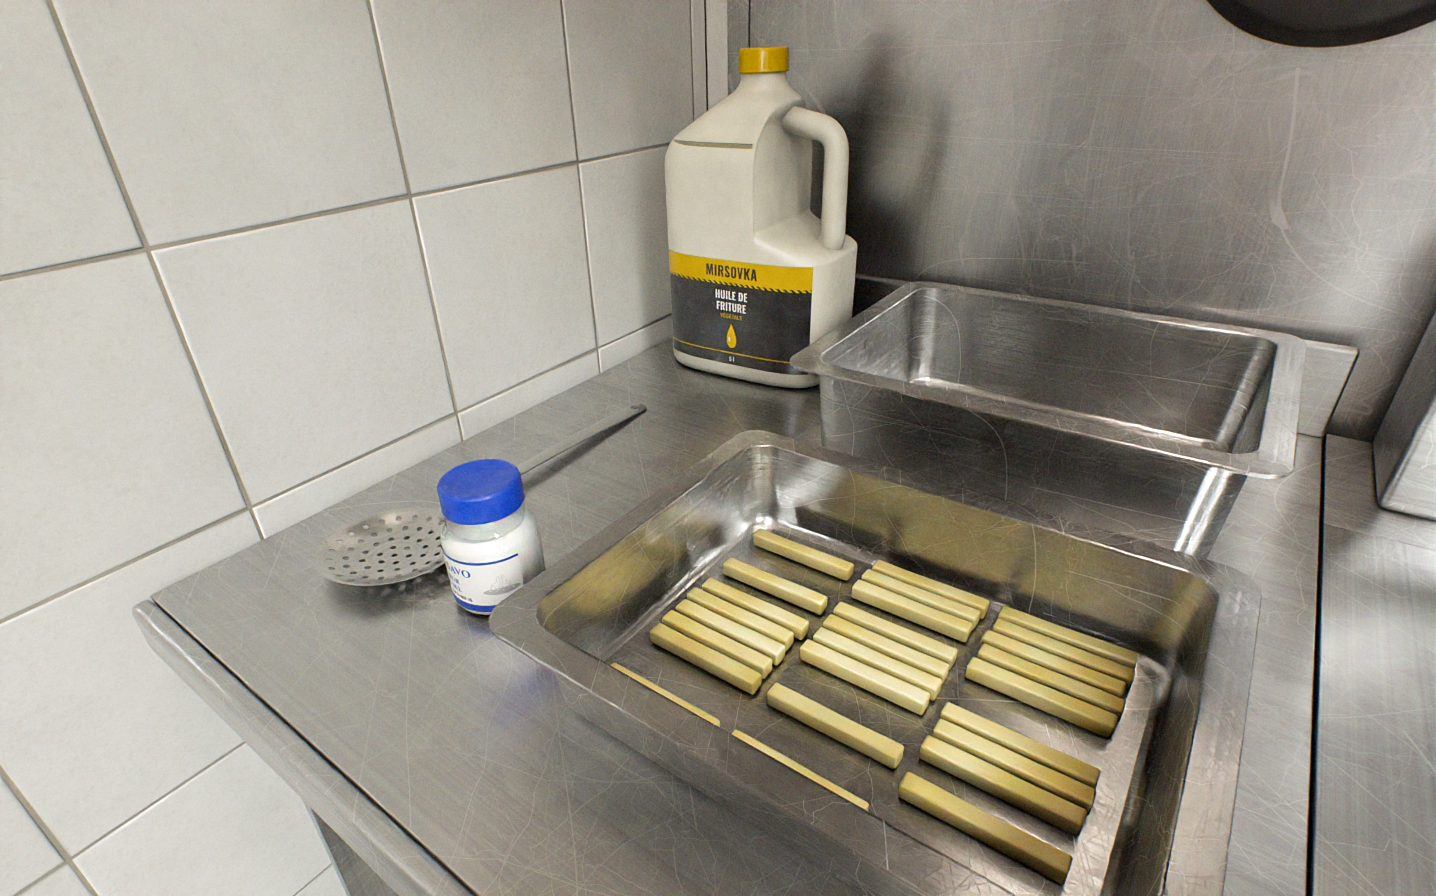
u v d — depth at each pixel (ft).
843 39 2.551
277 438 1.938
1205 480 1.468
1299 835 1.100
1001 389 2.393
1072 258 2.408
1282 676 1.365
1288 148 1.985
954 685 1.363
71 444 1.584
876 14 2.455
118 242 1.554
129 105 1.507
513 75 2.212
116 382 1.619
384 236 2.025
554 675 1.434
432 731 1.327
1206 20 1.977
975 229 2.551
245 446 1.878
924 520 1.585
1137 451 1.519
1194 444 2.096
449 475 1.534
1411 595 1.540
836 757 1.237
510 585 1.547
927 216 2.630
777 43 2.694
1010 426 1.660
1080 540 1.399
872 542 1.683
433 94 2.026
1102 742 1.243
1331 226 1.999
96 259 1.536
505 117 2.229
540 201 2.424
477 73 2.115
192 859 2.068
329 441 2.058
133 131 1.524
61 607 1.650
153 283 1.625
